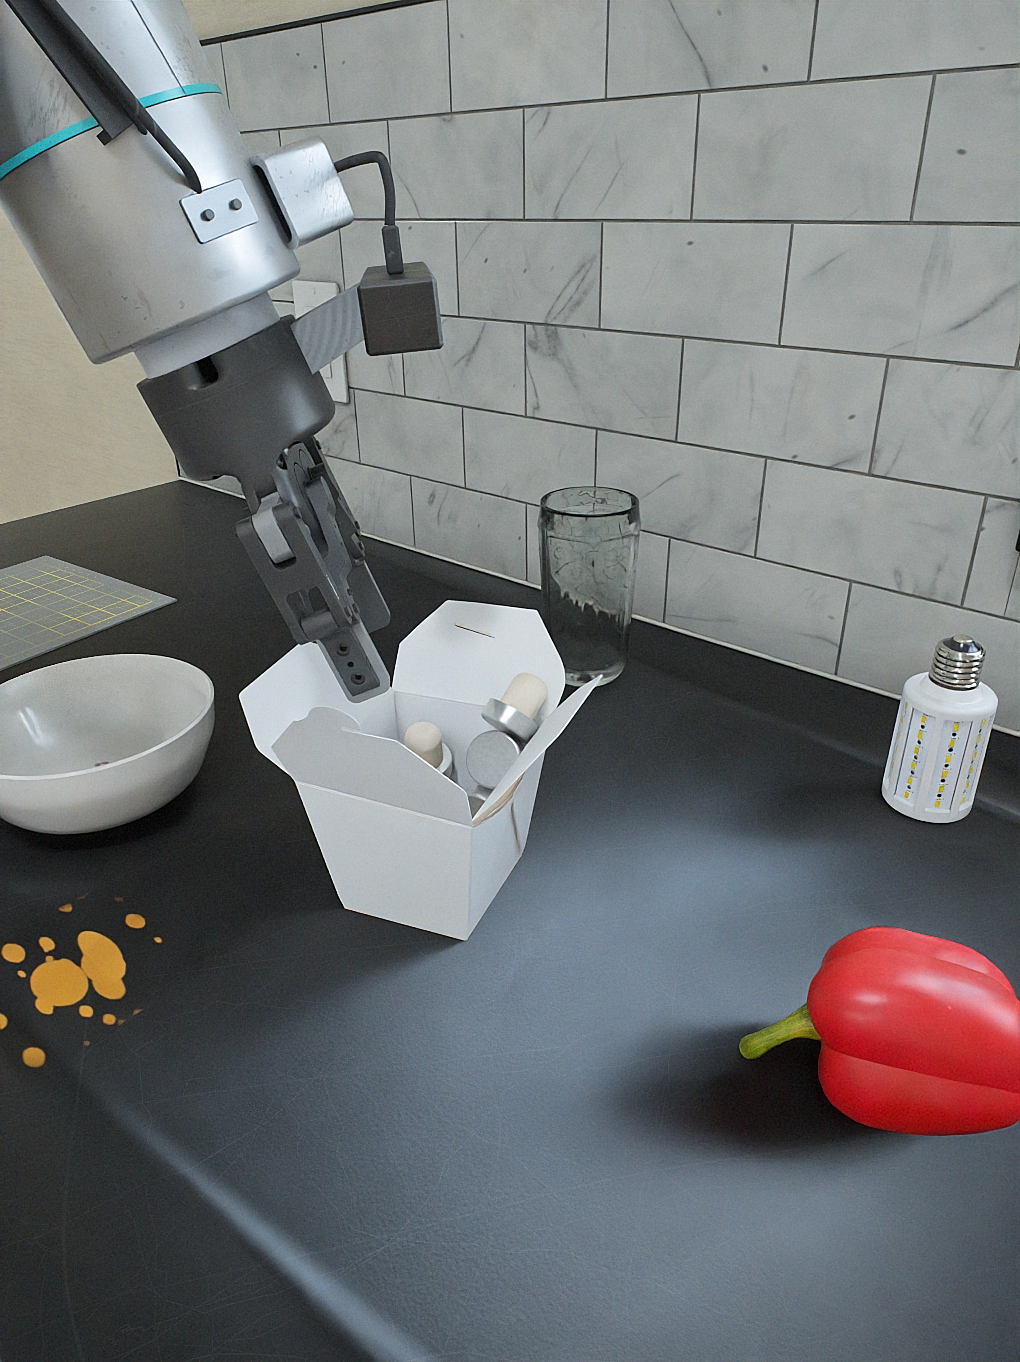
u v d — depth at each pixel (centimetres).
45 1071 40.3
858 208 58.1
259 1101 38.9
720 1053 40.6
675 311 68.9
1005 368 56.1
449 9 72.1
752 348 66.0
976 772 54.5
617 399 75.0
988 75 51.3
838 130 57.3
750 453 69.1
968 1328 30.6
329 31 80.7
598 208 69.9
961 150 53.4
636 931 47.4
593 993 43.8
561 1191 35.1
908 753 54.4
